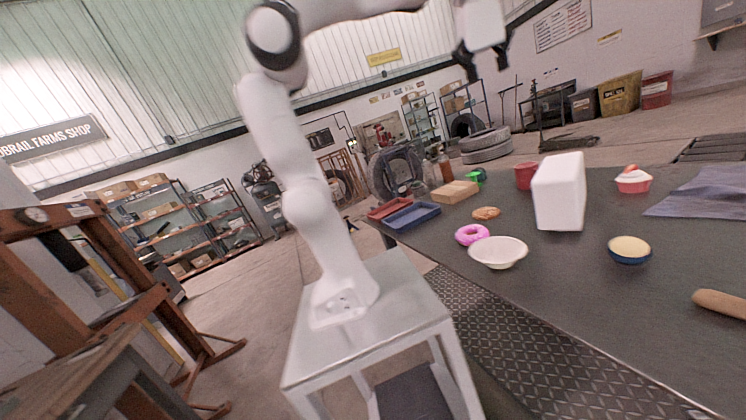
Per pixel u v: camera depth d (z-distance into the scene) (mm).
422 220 971
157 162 4591
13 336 1181
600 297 397
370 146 6252
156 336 1951
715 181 550
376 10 543
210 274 4511
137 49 4241
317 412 496
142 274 1681
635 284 395
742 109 2605
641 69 3950
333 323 572
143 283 1692
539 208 572
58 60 3896
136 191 4170
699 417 560
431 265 2058
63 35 3867
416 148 6087
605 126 3877
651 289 377
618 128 3549
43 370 924
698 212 484
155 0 4227
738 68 3242
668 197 557
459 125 6978
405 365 1279
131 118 4357
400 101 6408
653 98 3735
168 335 2722
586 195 703
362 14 520
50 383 792
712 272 367
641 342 318
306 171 551
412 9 570
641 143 2763
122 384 913
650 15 3684
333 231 529
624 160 2528
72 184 4180
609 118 4223
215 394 1600
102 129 4214
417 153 6123
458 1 511
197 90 4667
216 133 4902
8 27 3642
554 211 552
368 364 484
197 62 4586
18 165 3909
